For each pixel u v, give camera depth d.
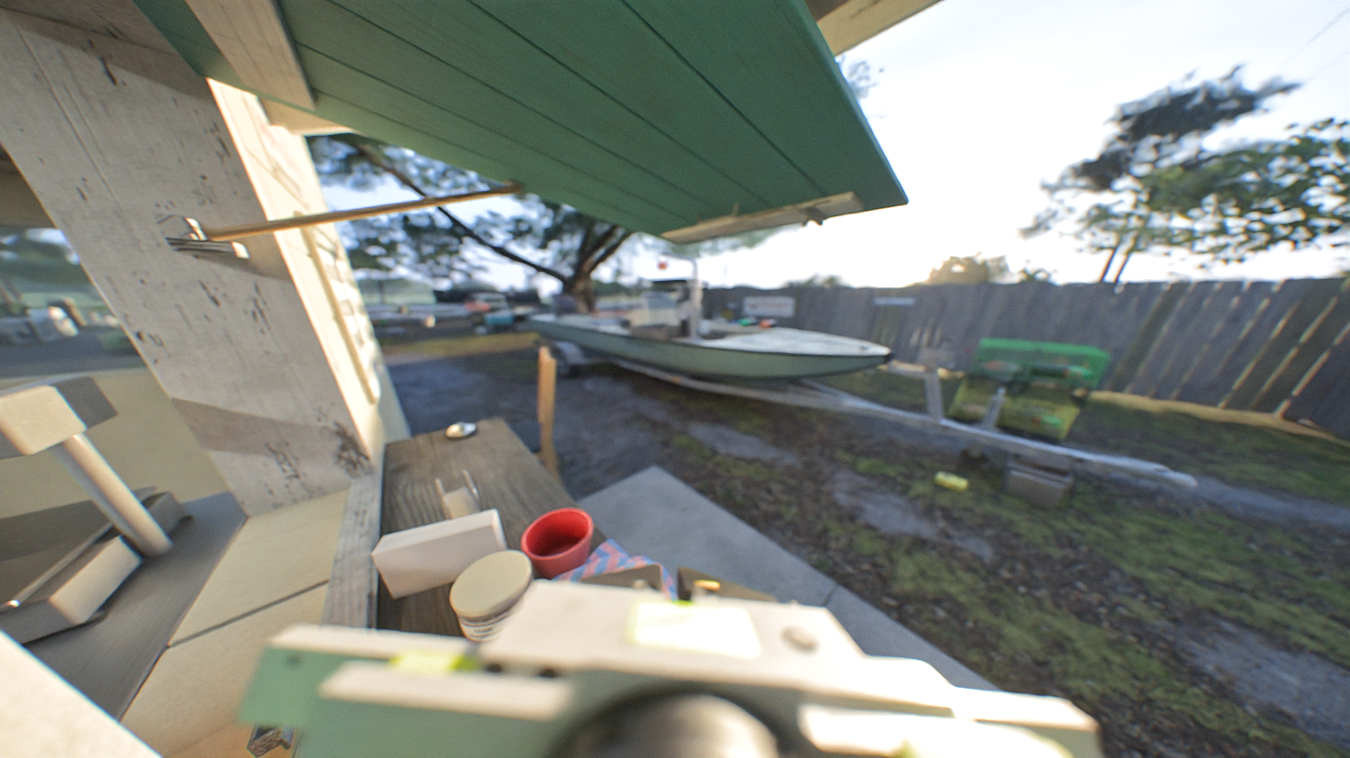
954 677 0.934
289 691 0.072
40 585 0.395
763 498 1.752
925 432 2.613
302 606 0.443
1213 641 1.036
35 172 0.406
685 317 2.604
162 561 0.516
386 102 0.472
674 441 2.428
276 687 0.072
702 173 0.585
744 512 1.639
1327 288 2.632
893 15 0.635
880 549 1.404
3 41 0.374
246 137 0.547
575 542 0.548
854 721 0.061
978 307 4.231
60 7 0.371
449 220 10.238
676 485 1.868
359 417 0.729
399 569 0.440
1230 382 3.045
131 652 0.385
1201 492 1.827
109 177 0.438
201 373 0.534
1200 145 11.416
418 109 0.481
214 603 0.446
